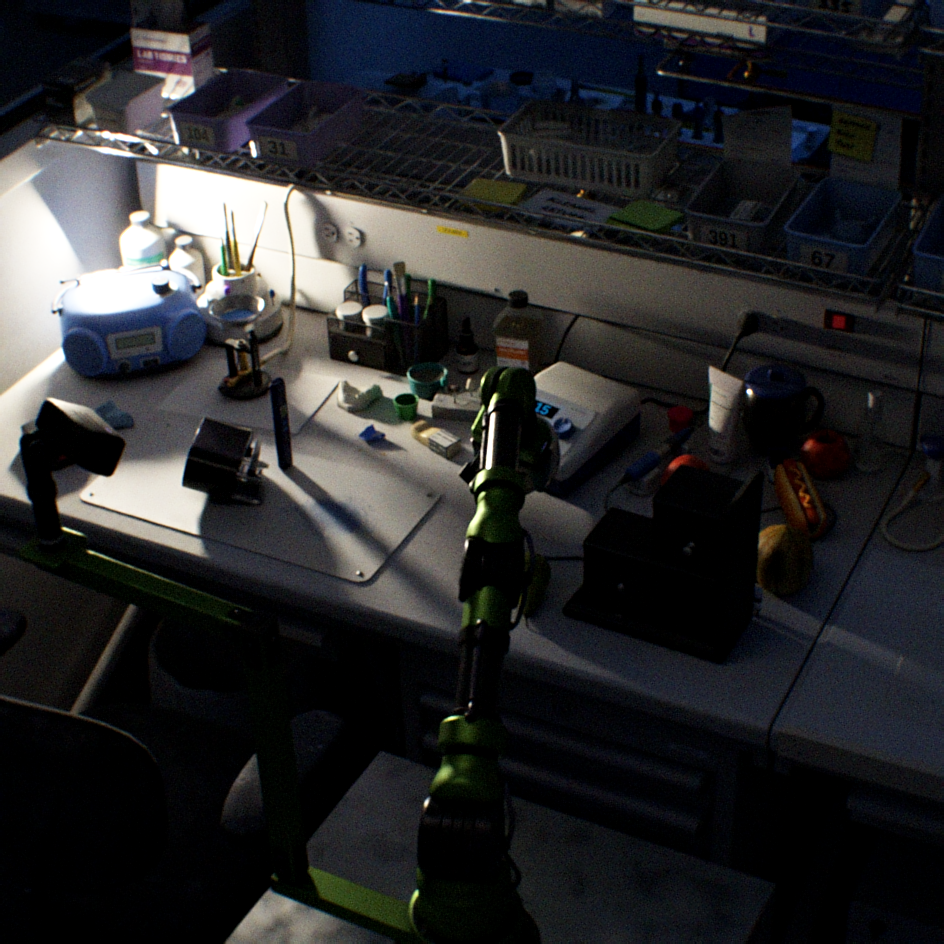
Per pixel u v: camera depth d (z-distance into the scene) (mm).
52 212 3001
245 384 2911
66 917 2410
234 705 3144
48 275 3033
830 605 2431
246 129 2739
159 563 2606
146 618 3433
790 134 2453
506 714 2495
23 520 2704
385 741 3474
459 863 1934
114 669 3369
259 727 1962
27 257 2969
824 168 2655
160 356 2948
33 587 3198
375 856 2247
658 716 2312
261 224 3005
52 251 3027
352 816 2306
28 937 2297
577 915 2156
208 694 3144
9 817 2178
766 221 2351
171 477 2725
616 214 2487
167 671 3294
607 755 2426
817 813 3273
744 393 2702
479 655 2025
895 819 2233
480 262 2895
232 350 2913
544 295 2871
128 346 2917
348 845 2264
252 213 3057
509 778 2587
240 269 3014
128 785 2130
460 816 1941
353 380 2941
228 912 2416
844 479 2671
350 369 2969
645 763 2407
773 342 2722
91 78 2806
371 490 2681
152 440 2810
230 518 2634
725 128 2481
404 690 2572
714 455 2669
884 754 2180
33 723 2098
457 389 2816
